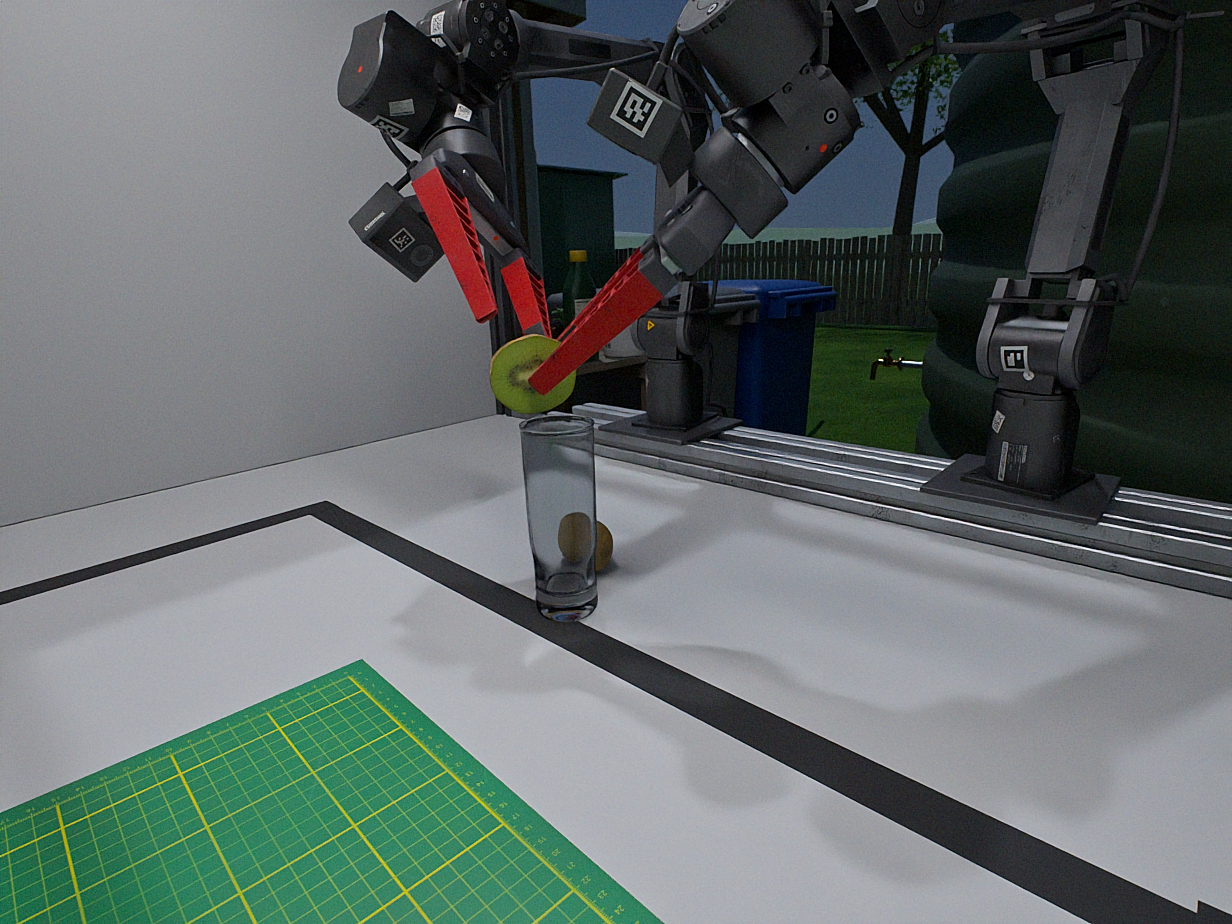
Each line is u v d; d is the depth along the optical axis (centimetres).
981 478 62.5
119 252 76.3
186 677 44.3
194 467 85.7
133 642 48.7
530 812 32.1
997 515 59.5
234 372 87.4
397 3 95.1
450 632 48.9
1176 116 51.9
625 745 36.9
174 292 81.0
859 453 75.4
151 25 75.0
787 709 39.4
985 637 46.1
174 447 83.7
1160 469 117.8
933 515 63.4
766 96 36.3
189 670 45.1
